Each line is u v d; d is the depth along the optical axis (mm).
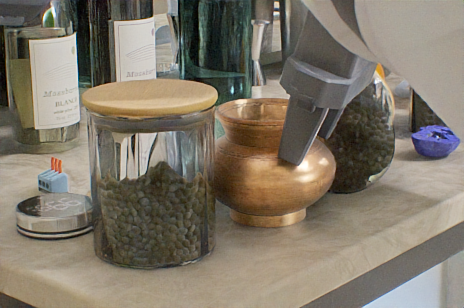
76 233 842
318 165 841
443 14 159
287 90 782
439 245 1018
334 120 878
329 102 781
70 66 1080
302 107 795
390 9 175
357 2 185
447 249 1032
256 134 833
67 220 835
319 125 804
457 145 1049
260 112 906
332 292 883
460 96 169
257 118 905
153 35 1170
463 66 162
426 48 167
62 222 833
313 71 778
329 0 198
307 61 790
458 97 170
